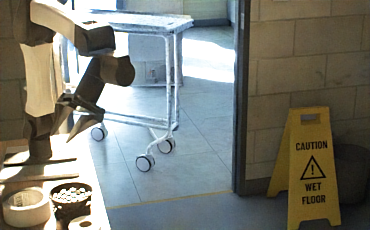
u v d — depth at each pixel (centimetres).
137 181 345.0
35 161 158.0
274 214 308.0
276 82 307.9
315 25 302.4
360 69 318.9
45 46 146.5
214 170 357.9
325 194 294.1
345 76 317.9
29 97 152.2
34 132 154.2
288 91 311.7
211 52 628.0
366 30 311.4
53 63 181.3
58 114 129.5
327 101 320.4
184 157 376.1
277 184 320.2
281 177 317.4
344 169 309.7
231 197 325.7
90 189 130.4
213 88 510.5
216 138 405.2
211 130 419.1
